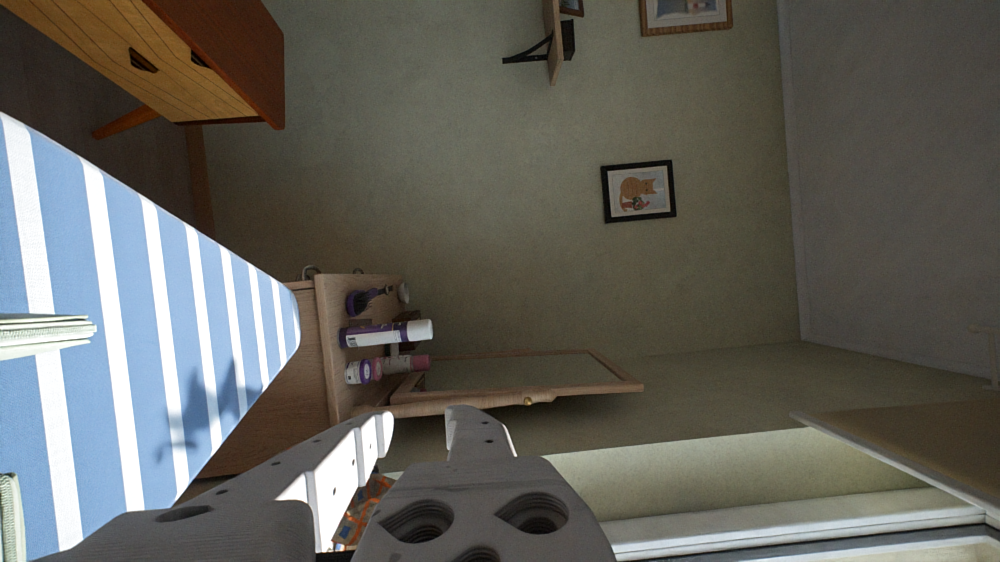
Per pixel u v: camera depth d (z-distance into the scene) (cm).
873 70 129.5
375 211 160.5
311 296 86.7
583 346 164.6
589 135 162.4
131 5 80.9
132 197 32.9
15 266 24.5
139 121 117.4
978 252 106.7
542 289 163.5
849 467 87.3
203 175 157.2
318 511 7.1
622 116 162.6
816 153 154.0
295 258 160.0
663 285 165.0
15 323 18.6
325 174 159.5
